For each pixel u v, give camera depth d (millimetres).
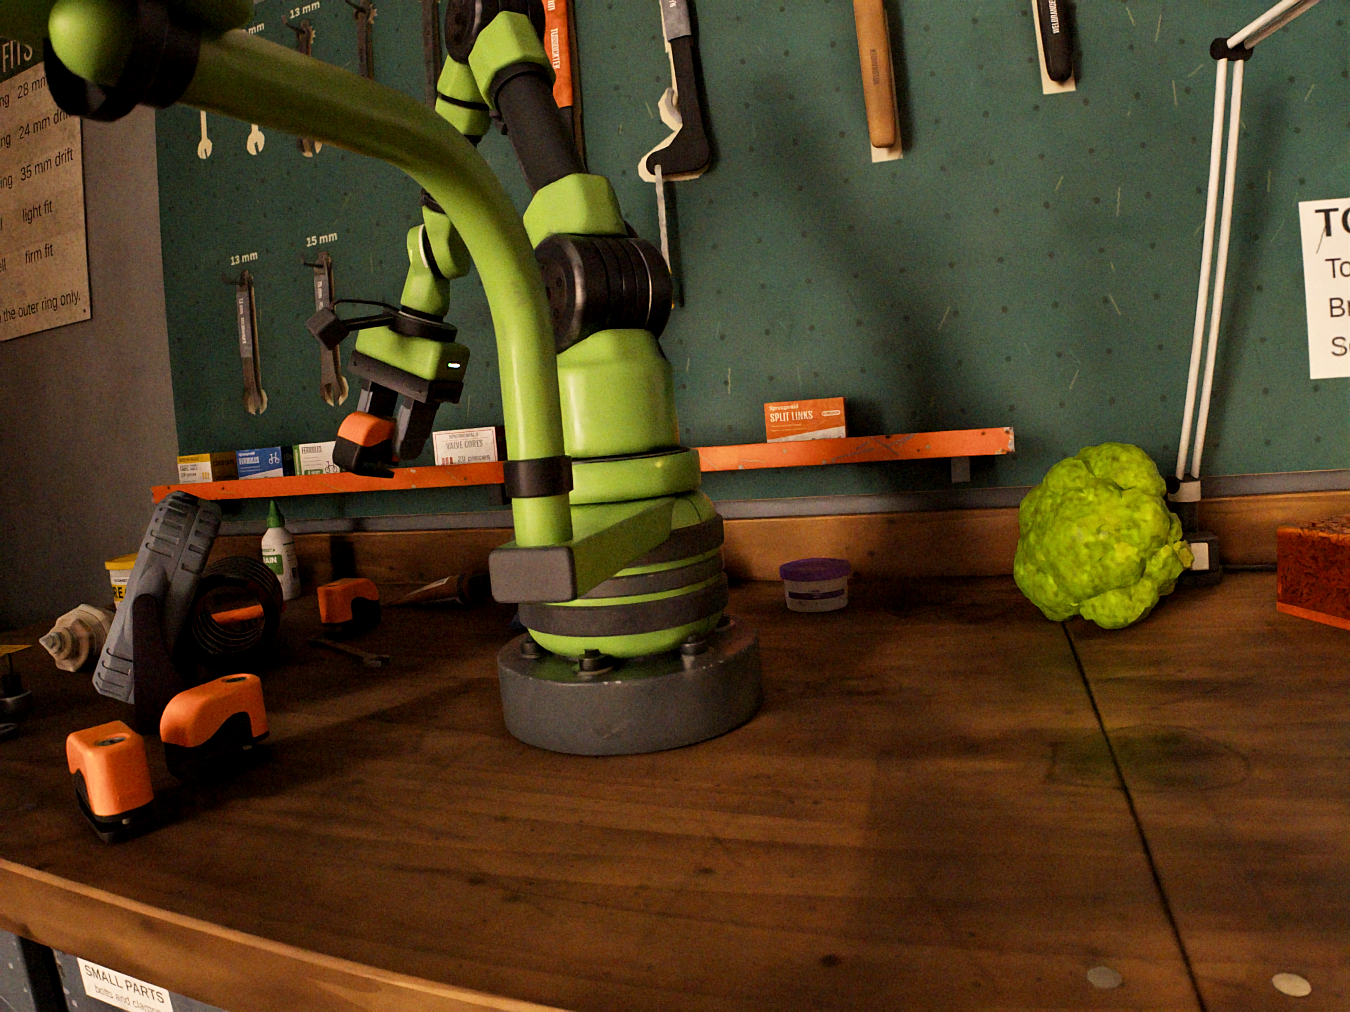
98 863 387
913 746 472
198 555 573
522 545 378
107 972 394
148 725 555
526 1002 281
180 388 1234
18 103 1353
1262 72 735
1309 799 348
